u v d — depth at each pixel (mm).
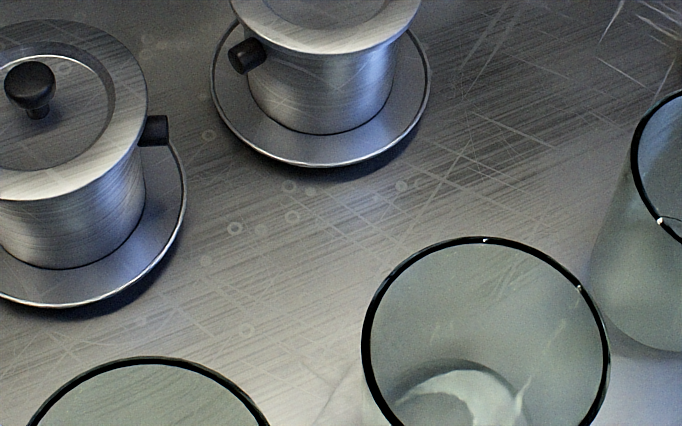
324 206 411
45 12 453
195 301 376
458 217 416
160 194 392
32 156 330
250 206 406
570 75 473
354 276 393
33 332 357
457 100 454
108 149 332
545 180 434
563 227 420
